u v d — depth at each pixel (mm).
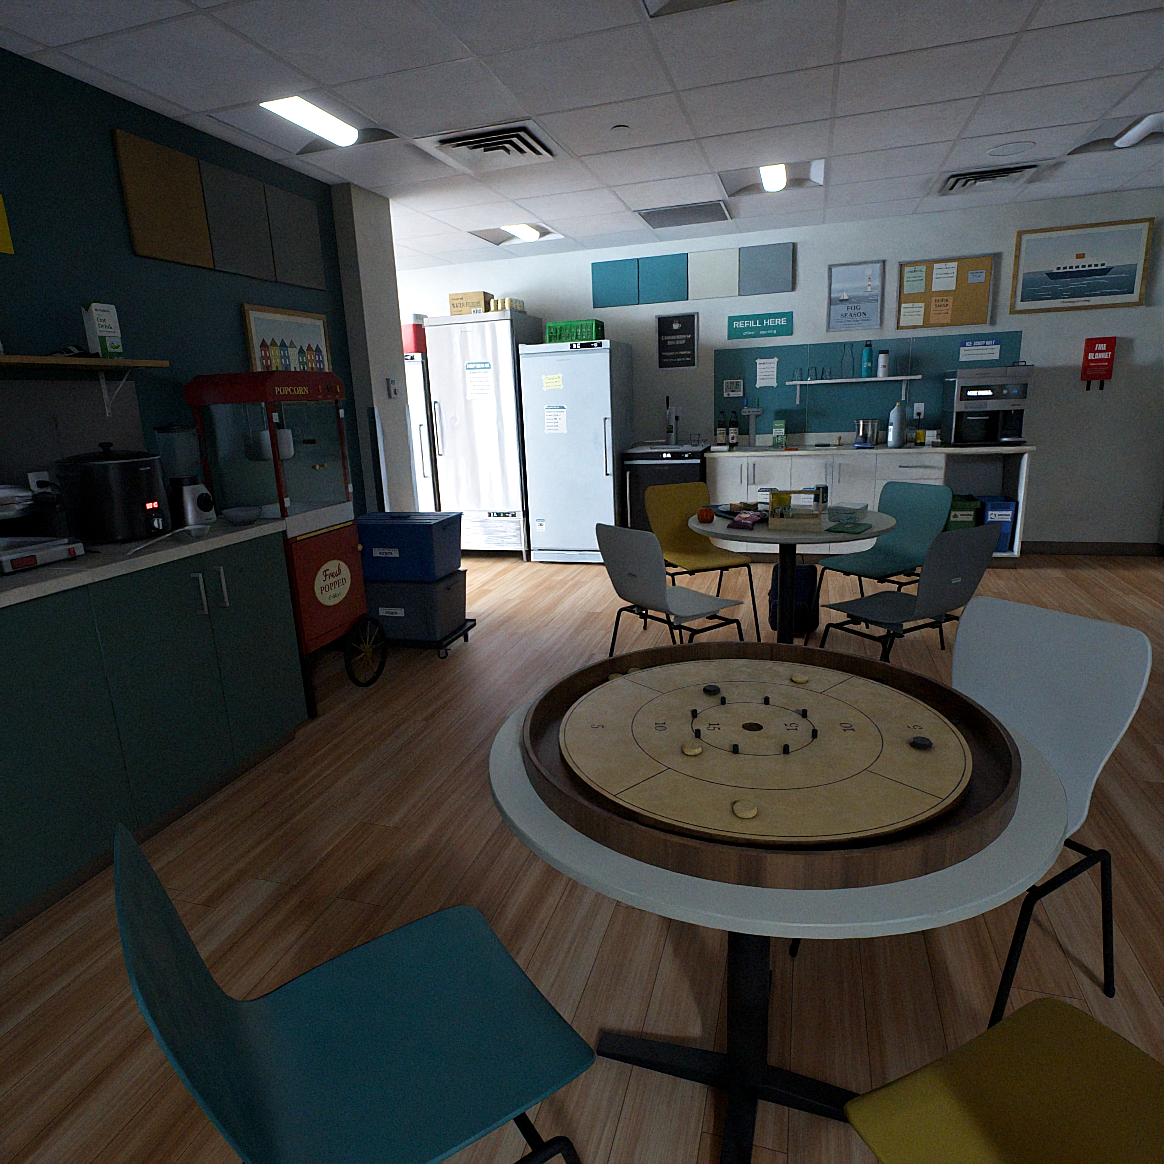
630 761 1149
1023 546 5606
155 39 2348
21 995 1747
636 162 3825
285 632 2843
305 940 1885
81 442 2652
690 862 906
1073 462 5376
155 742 2284
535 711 1314
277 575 2789
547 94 2915
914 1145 855
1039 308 5196
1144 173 4500
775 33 2500
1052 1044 979
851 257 5487
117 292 2773
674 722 1277
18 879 1894
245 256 3359
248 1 2153
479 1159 1320
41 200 2490
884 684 1429
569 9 2283
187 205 3040
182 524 2685
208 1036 879
